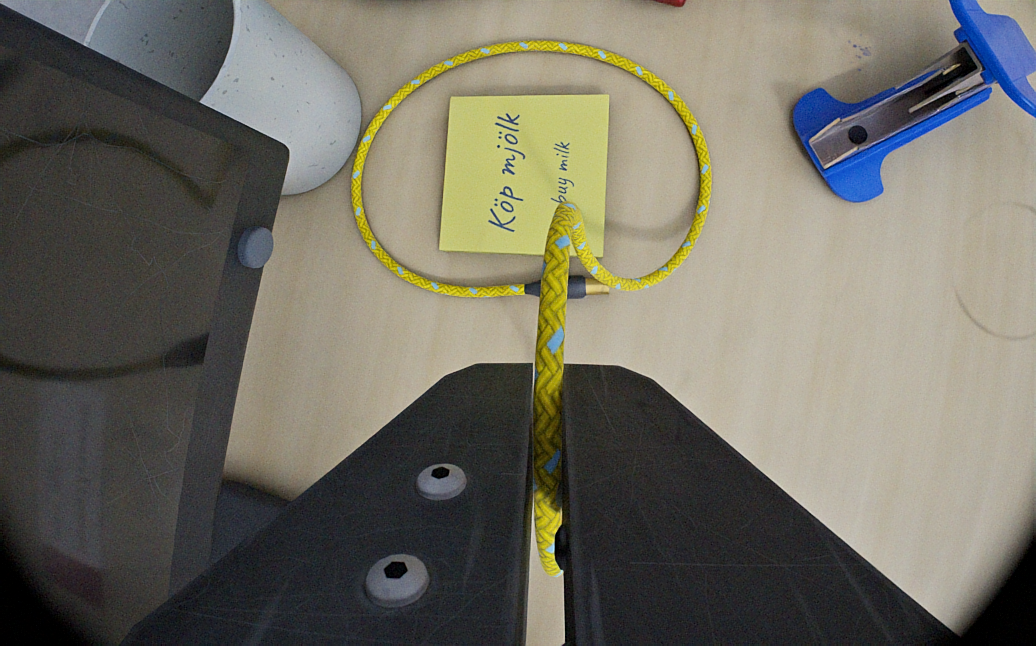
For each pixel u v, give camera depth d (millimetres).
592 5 256
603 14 254
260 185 132
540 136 242
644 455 66
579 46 249
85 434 90
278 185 139
